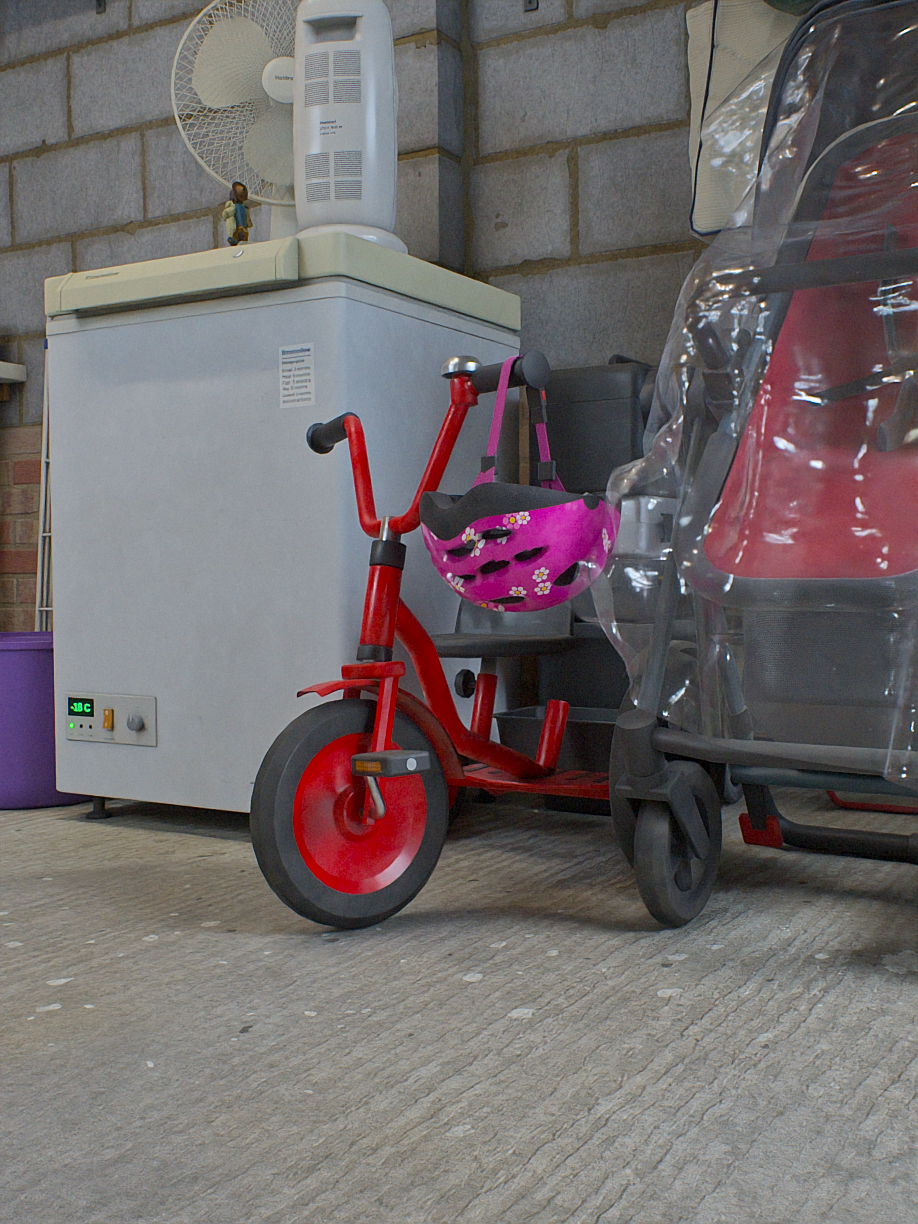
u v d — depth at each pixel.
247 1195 0.830
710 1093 0.986
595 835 1.940
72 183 3.210
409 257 1.914
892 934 1.409
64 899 1.582
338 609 1.797
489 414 2.129
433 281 1.971
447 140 2.594
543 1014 1.163
